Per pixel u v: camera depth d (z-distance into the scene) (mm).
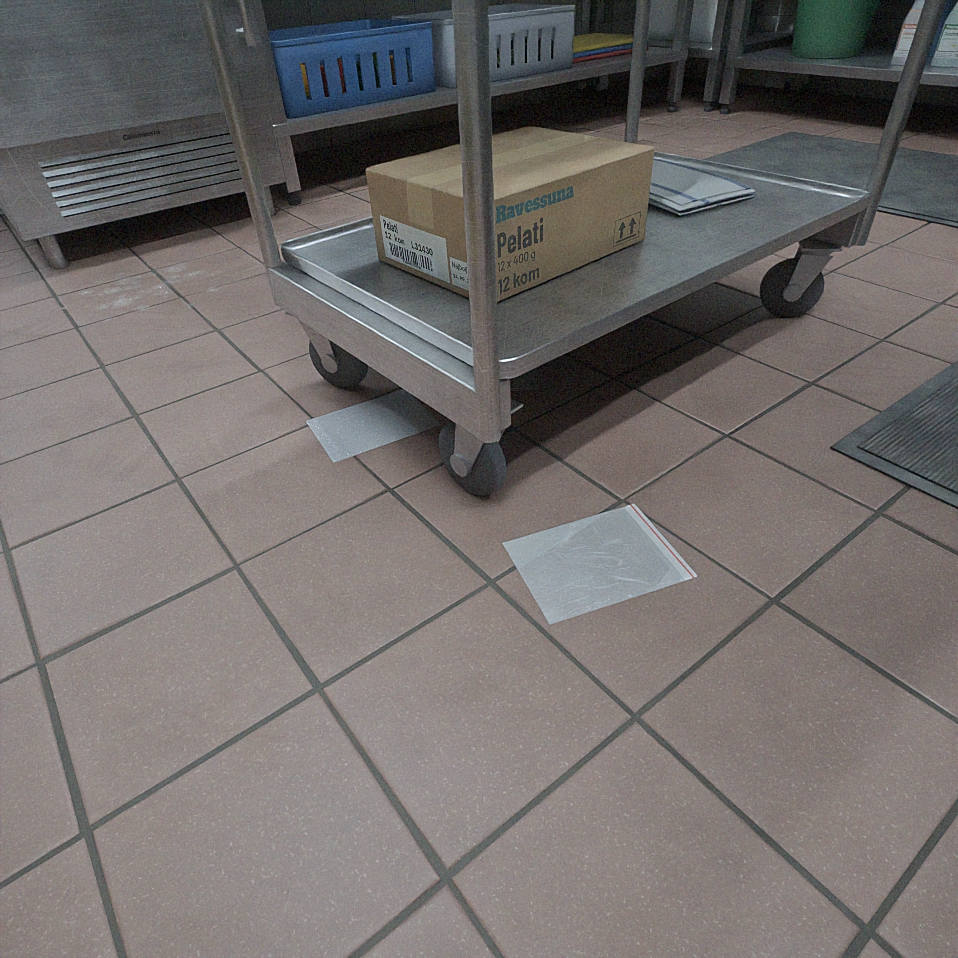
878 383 956
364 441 907
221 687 610
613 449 864
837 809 498
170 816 518
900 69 1962
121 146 1432
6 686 621
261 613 677
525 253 754
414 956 438
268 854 492
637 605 659
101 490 850
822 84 2648
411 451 883
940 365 987
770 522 743
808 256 1052
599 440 881
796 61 2180
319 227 1642
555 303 753
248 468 870
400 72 1844
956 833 480
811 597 657
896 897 452
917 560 689
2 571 741
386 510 791
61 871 491
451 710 578
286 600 688
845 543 714
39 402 1034
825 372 990
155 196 1519
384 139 2394
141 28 1319
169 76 1387
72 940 455
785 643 616
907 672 587
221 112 1518
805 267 1064
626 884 465
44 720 591
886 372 979
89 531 788
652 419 913
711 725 555
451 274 774
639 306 723
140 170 1476
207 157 1545
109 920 465
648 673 598
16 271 1504
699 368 1015
